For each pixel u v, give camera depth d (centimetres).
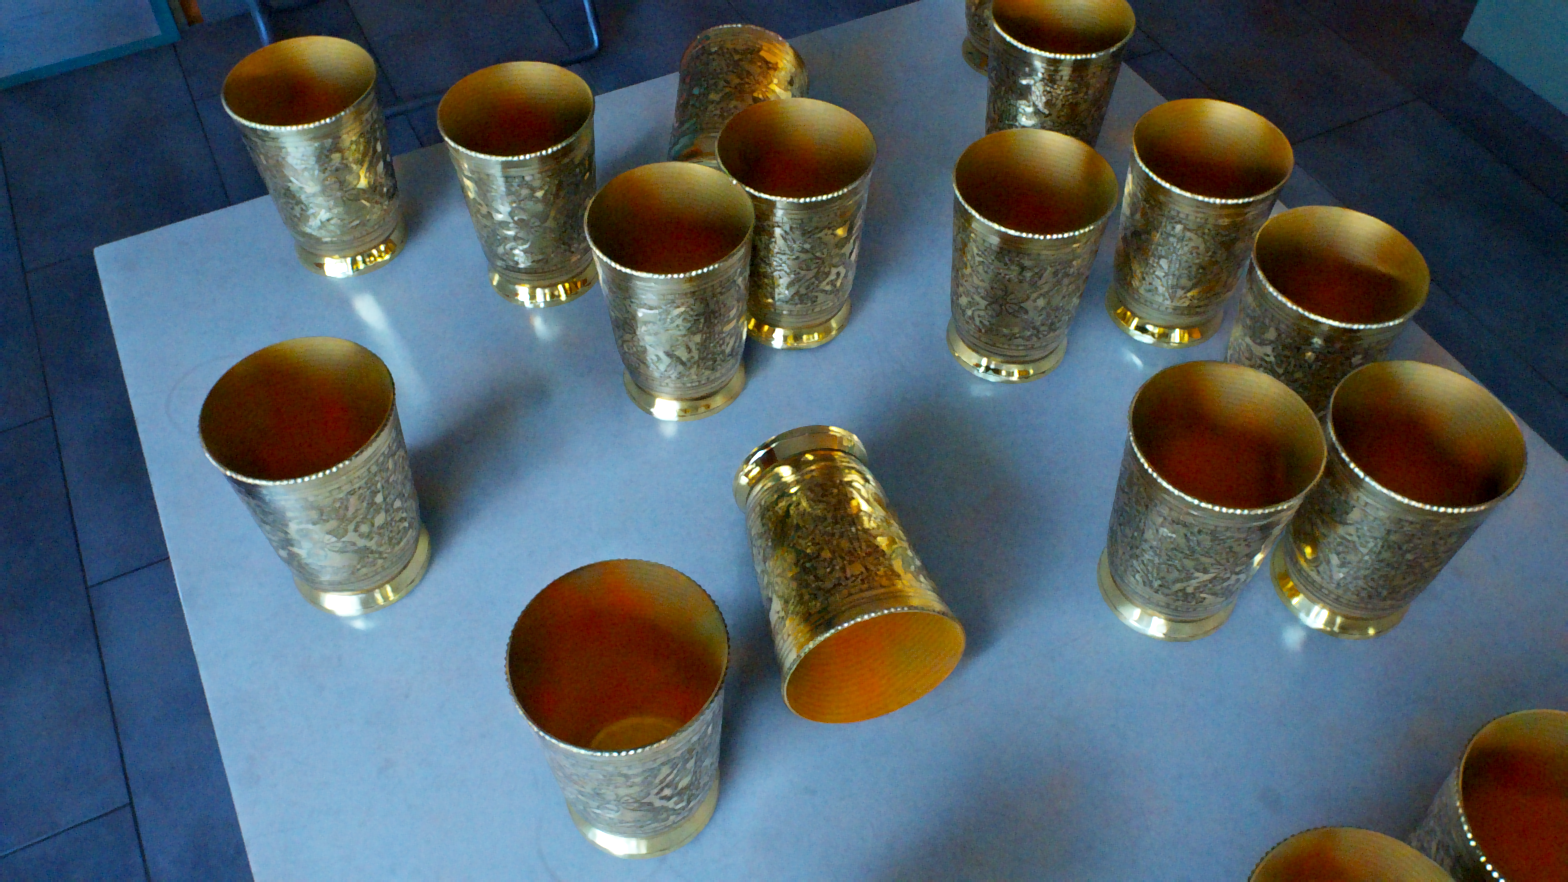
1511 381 176.8
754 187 76.4
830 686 63.0
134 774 140.3
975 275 70.5
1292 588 65.9
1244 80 219.1
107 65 221.0
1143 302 75.8
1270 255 69.3
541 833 58.9
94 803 138.2
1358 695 63.3
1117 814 59.5
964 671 64.1
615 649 58.0
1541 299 186.8
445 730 62.0
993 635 65.4
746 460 64.9
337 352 62.1
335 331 78.4
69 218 196.6
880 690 63.1
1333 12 232.1
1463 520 56.4
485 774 60.6
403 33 226.7
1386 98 216.3
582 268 79.2
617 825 55.0
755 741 61.8
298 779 60.4
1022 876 57.7
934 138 90.0
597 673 58.7
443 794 60.0
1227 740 61.8
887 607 56.5
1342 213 67.7
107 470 166.4
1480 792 53.9
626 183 69.5
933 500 70.7
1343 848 47.5
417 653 64.6
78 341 180.5
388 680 63.7
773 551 61.0
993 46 79.3
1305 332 63.8
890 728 62.2
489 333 78.3
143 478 165.6
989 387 75.8
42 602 153.9
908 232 84.0
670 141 81.8
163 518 69.8
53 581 155.8
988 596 66.9
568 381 75.9
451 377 76.1
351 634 65.3
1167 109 73.3
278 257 82.4
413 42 225.0
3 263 190.4
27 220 196.3
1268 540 58.6
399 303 79.9
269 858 58.0
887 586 57.5
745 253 66.7
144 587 155.3
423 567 67.3
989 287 70.4
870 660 64.1
